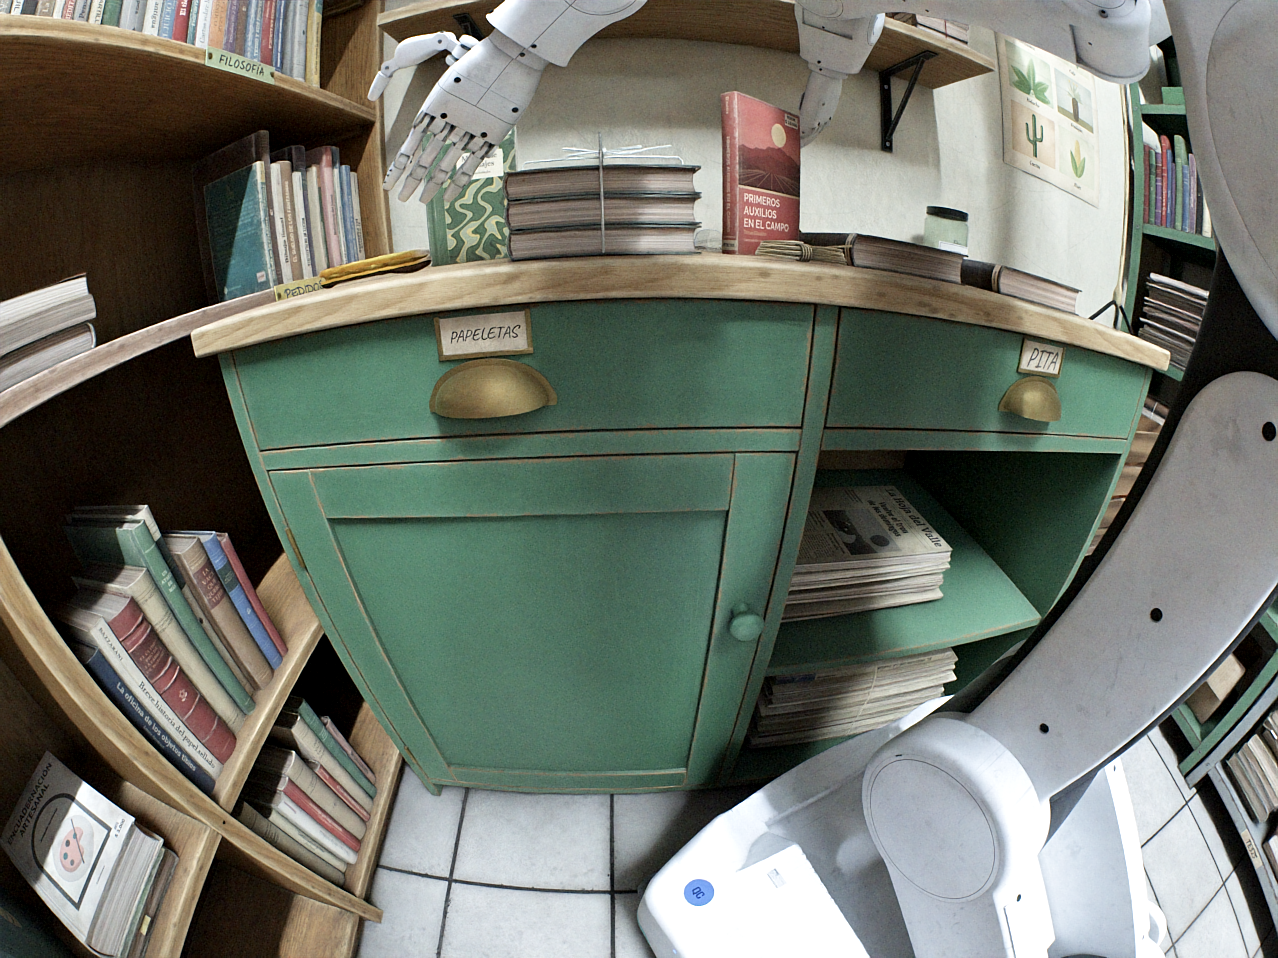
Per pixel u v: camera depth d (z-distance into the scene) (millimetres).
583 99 646
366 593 483
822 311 329
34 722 214
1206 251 418
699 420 376
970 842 180
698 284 308
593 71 618
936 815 212
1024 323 305
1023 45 450
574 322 336
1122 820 157
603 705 580
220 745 343
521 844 671
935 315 311
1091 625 146
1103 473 422
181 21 166
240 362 338
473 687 564
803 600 600
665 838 680
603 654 526
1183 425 93
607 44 589
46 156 165
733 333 340
